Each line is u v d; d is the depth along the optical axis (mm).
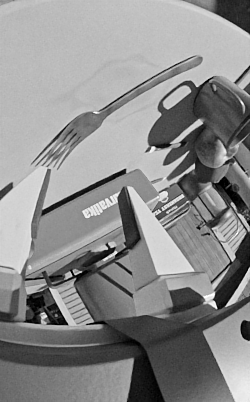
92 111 128
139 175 239
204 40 97
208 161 269
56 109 112
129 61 102
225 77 150
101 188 229
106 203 220
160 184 438
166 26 77
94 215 213
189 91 166
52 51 70
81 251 240
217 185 2800
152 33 82
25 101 91
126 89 128
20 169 142
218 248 2384
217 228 2511
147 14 64
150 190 229
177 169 406
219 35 90
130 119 167
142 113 167
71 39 68
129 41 85
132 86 128
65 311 1908
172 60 115
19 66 67
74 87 103
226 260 2296
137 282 57
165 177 392
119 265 255
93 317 242
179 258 57
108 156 206
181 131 246
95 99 123
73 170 192
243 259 2293
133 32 78
